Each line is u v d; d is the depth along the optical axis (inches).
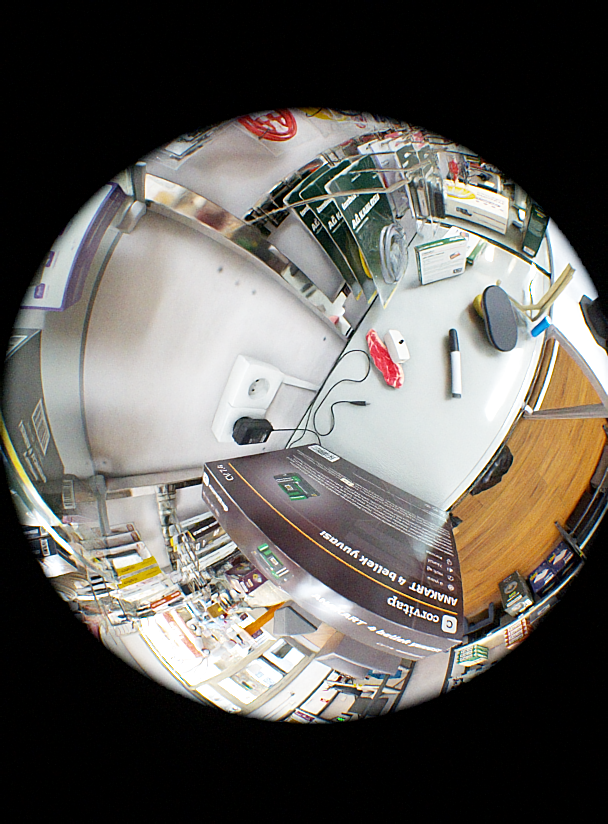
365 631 2.65
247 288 7.57
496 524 26.37
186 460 11.41
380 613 2.70
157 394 7.35
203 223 3.23
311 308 11.07
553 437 17.73
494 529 26.37
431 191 2.32
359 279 9.05
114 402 5.42
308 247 7.79
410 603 2.95
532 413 20.98
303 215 4.84
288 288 8.79
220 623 97.62
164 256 3.68
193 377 8.59
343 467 12.83
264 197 3.65
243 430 10.40
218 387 10.29
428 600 2.95
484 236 5.61
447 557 5.09
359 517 7.46
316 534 5.74
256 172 2.53
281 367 13.29
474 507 31.88
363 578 4.06
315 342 14.15
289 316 10.72
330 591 3.52
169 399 8.10
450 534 6.93
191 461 11.86
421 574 4.22
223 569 30.84
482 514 29.95
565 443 14.05
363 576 4.14
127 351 4.95
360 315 15.94
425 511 9.24
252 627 45.14
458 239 5.41
